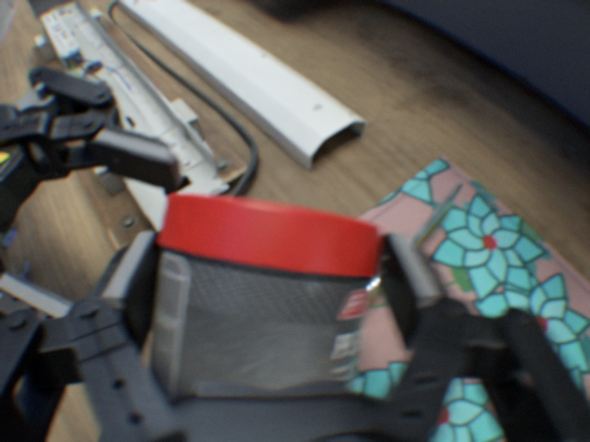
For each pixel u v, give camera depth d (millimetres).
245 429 63
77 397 260
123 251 118
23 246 338
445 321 88
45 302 109
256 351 96
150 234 121
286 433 62
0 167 134
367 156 390
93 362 66
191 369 98
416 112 427
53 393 83
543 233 334
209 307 98
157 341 109
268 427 63
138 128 357
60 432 243
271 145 401
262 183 373
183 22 495
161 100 350
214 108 432
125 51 497
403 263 112
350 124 409
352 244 105
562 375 70
